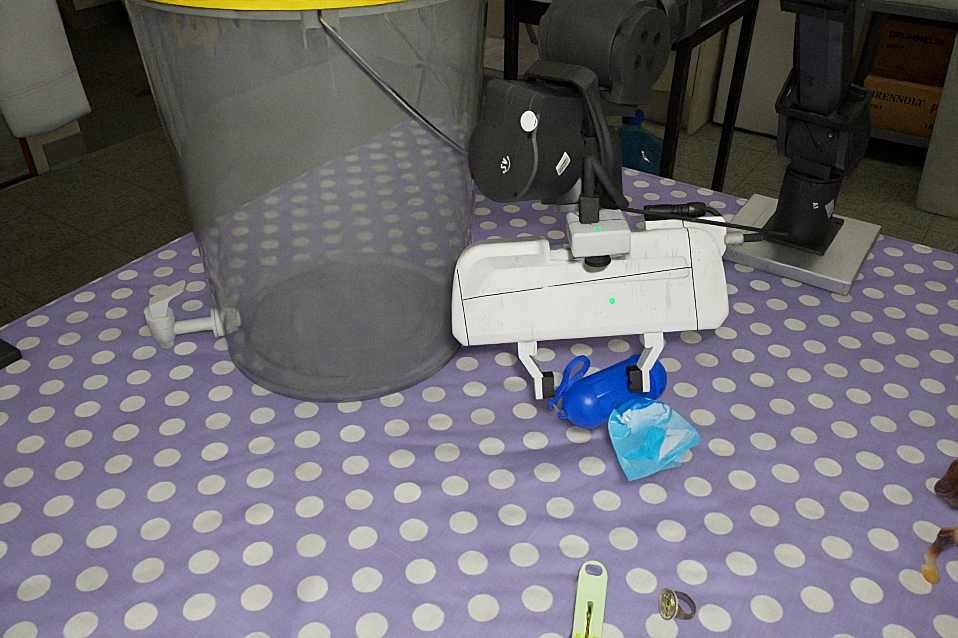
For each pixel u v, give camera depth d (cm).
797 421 74.1
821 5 75.3
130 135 313.8
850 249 96.4
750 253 95.5
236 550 61.7
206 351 82.1
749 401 76.3
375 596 58.4
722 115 320.6
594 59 52.1
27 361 80.6
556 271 57.6
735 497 66.4
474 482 67.6
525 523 64.0
